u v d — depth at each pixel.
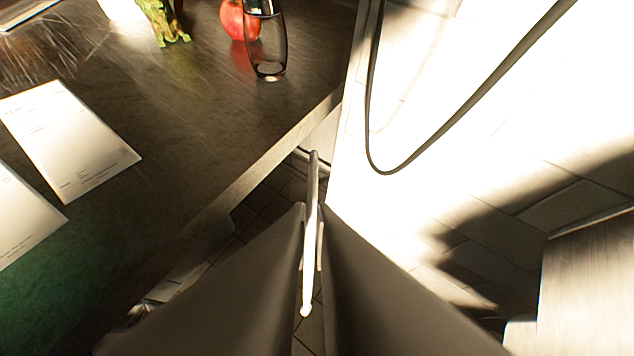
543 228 0.316
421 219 0.460
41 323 0.174
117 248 0.208
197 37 0.433
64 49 0.387
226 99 0.334
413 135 0.335
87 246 0.207
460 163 0.322
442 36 0.234
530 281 0.401
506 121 0.253
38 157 0.259
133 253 0.206
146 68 0.368
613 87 0.190
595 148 0.224
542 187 0.279
